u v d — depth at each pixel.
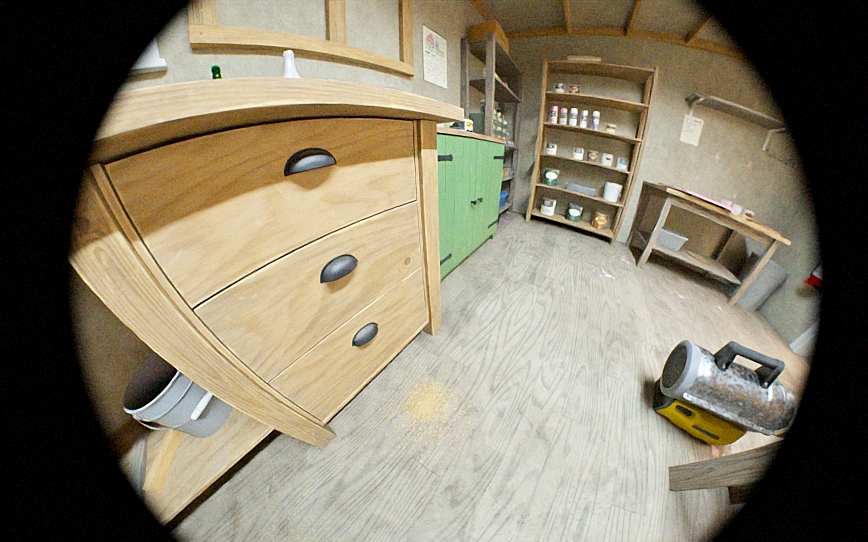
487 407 0.635
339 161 0.316
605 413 0.542
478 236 1.432
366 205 0.411
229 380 0.219
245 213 0.211
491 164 1.227
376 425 0.571
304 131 0.237
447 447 0.519
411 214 0.548
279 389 0.329
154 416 0.151
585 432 0.503
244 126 0.169
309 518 0.282
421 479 0.431
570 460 0.436
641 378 0.622
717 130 0.706
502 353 0.832
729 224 0.733
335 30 0.430
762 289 0.652
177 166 0.109
